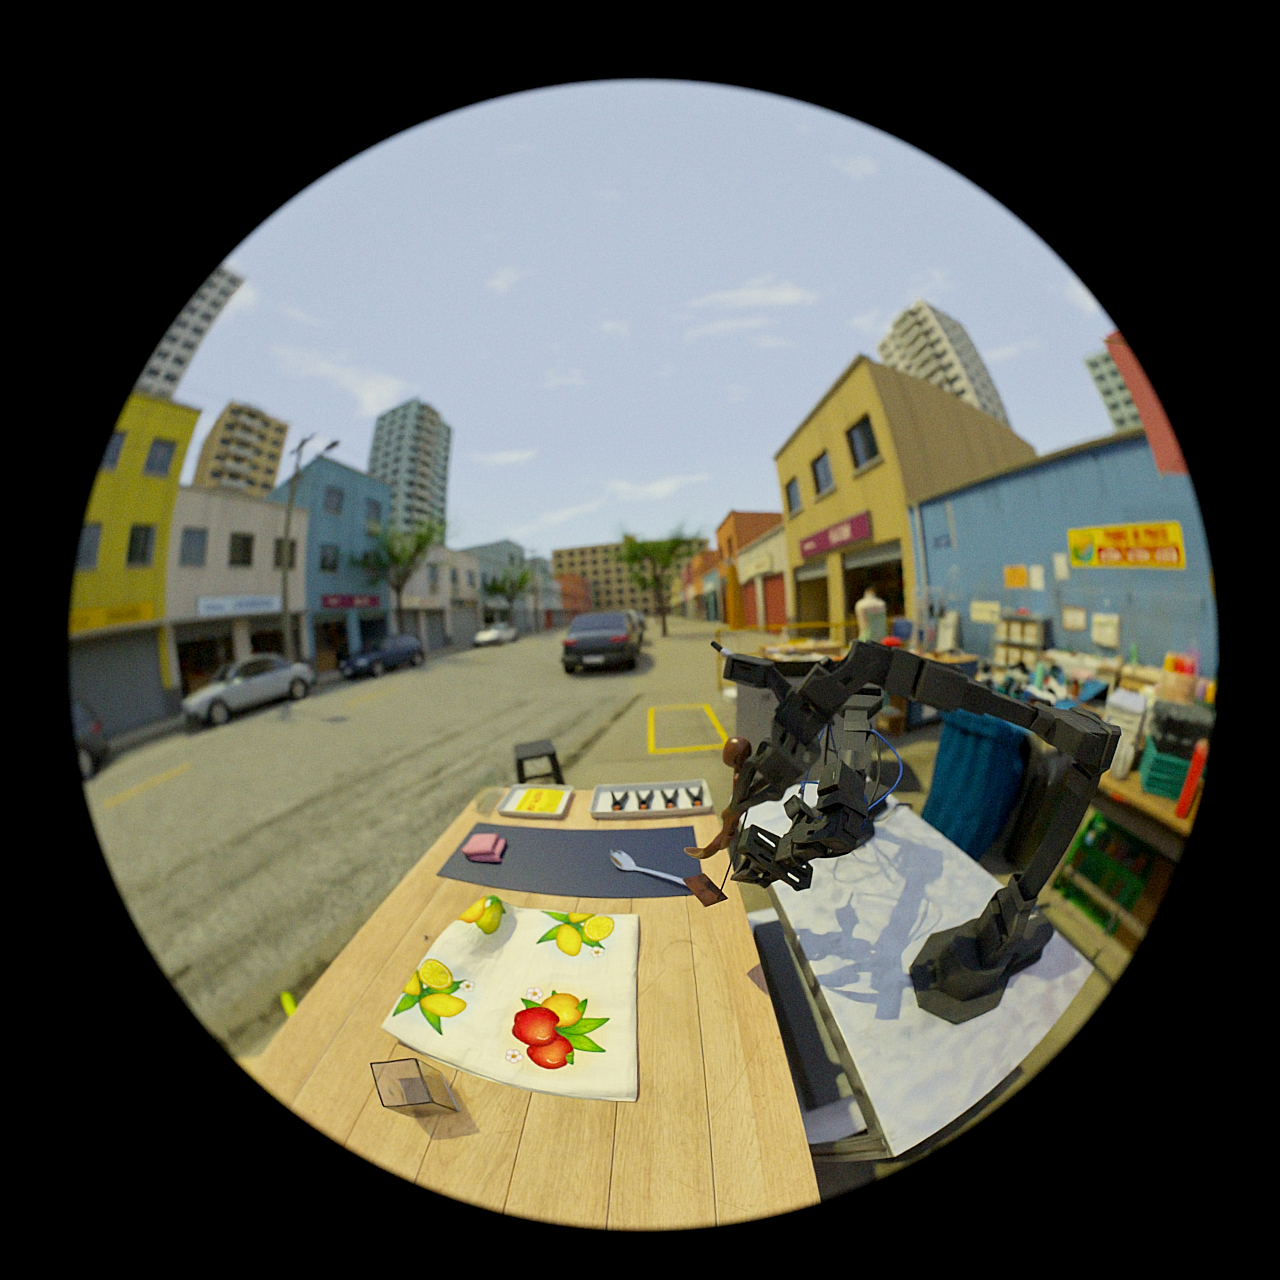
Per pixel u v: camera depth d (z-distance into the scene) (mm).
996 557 2877
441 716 4528
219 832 770
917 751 2209
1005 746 767
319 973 425
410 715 4577
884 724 2945
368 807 1869
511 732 3798
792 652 3675
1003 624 2685
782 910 478
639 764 2825
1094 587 1151
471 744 3390
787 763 251
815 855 349
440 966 311
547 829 823
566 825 849
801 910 456
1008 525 2487
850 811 338
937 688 203
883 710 2647
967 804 911
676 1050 223
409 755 2985
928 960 227
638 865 672
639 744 3287
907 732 2624
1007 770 765
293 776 2035
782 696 316
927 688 208
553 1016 278
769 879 397
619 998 322
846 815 336
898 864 484
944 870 404
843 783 361
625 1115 112
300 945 497
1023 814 717
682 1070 187
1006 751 772
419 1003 230
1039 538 1958
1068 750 114
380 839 1527
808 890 503
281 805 1502
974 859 836
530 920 481
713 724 3696
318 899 833
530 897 562
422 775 2547
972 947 169
